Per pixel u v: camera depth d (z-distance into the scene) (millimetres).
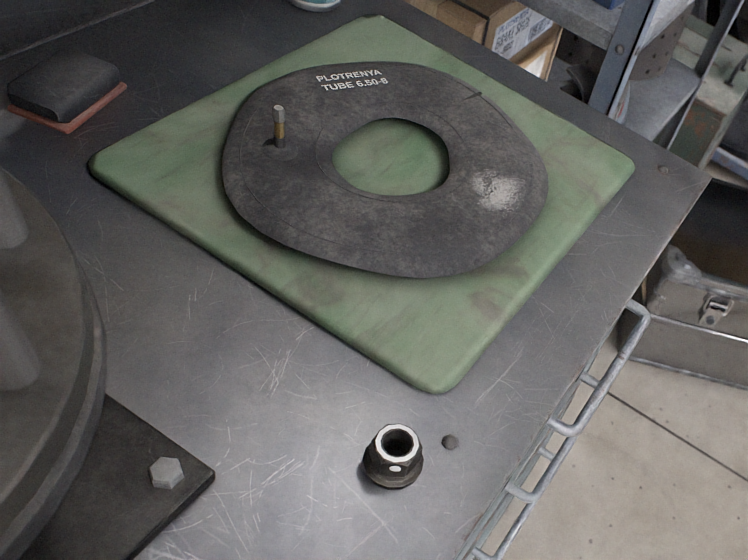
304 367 553
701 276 1589
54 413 306
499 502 905
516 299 645
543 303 657
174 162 638
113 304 543
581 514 1558
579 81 1371
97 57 704
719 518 1641
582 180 772
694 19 2125
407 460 493
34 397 308
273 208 608
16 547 300
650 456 1696
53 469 314
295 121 680
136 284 559
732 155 2450
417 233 632
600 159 804
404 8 902
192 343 541
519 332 629
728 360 1819
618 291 692
